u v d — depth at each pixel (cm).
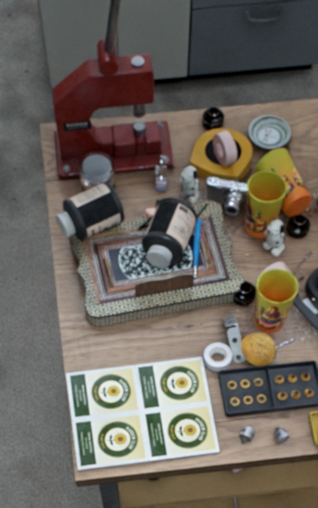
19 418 261.5
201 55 291.9
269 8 277.4
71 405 164.9
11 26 317.2
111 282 169.4
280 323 168.3
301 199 176.3
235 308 173.5
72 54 284.9
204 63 295.3
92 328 171.7
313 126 189.9
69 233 170.1
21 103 304.5
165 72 296.9
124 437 162.6
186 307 172.2
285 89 307.3
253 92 306.8
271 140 187.4
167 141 186.5
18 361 268.4
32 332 272.0
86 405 164.9
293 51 295.1
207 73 299.6
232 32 284.5
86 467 160.4
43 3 265.4
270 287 167.1
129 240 174.2
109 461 160.9
